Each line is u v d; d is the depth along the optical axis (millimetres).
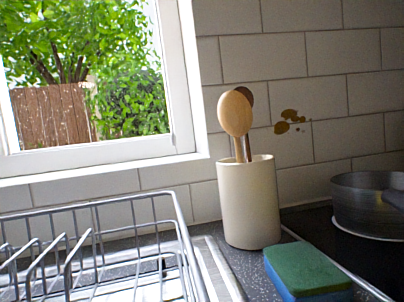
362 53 573
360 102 583
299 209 538
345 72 569
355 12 562
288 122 551
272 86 537
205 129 524
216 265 351
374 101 590
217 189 531
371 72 582
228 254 382
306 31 542
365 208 366
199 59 502
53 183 468
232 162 460
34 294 339
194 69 547
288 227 440
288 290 246
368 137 595
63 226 477
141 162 588
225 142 526
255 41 522
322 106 564
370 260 312
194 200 523
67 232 479
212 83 511
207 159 522
